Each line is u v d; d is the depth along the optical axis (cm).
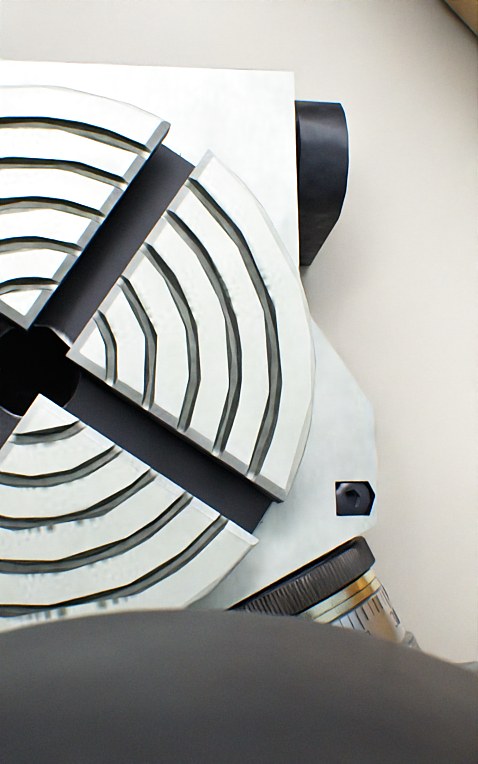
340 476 25.1
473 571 30.5
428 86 32.1
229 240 24.0
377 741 5.2
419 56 32.2
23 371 28.2
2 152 23.6
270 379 23.7
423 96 32.0
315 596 24.5
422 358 31.0
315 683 5.9
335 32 31.9
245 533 23.3
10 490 22.7
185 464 24.4
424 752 5.2
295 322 23.9
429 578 30.3
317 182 27.4
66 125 23.9
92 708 5.4
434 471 30.7
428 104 32.0
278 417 23.6
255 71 26.1
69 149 23.8
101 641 6.5
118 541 22.9
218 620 6.9
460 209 31.7
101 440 23.1
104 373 23.3
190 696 5.5
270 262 24.0
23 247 23.5
